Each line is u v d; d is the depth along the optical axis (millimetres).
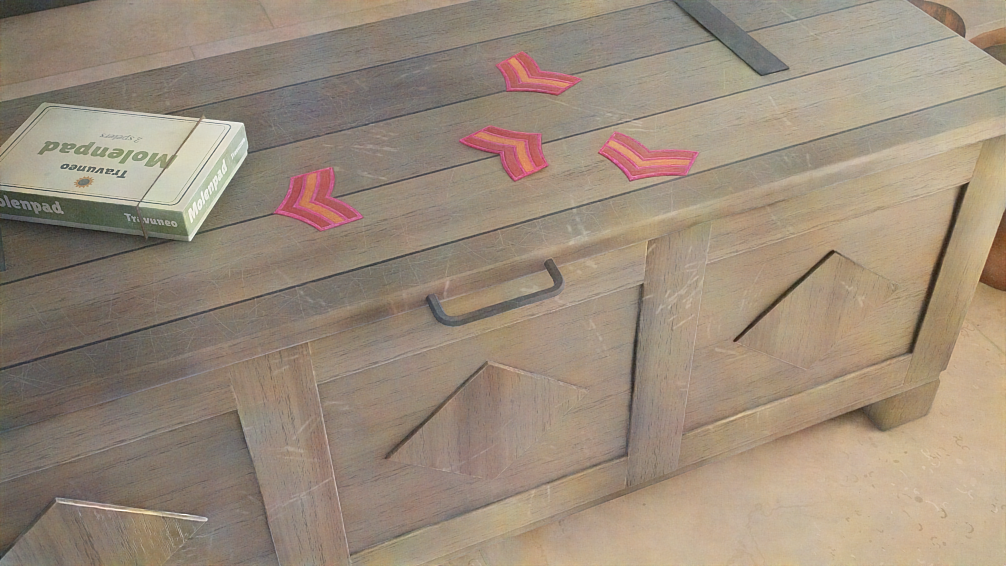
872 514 1332
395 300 908
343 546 1105
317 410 968
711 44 1207
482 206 993
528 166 1036
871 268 1190
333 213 986
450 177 1028
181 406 901
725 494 1358
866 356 1298
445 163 1045
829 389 1300
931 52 1187
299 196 1006
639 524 1326
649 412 1178
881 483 1367
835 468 1386
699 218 998
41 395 827
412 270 928
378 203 999
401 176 1030
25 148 1006
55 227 979
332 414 988
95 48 2220
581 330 1056
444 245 952
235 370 900
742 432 1281
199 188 958
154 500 964
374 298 903
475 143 1066
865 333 1266
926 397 1413
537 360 1058
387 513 1111
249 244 957
